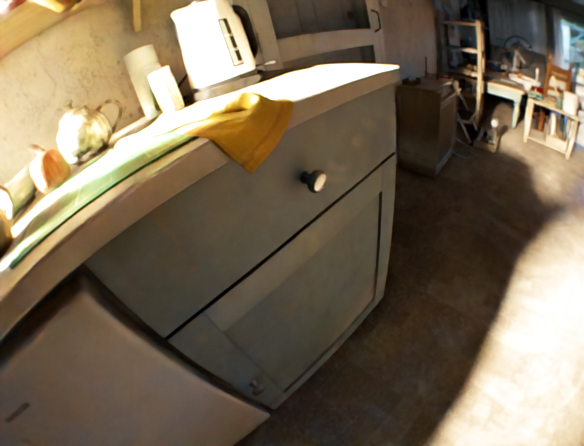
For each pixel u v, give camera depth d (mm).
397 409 658
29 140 422
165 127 294
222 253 319
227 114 274
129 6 414
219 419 495
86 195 221
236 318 387
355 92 345
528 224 1020
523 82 1808
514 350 627
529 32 2275
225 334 397
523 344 623
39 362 177
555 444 247
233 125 243
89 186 244
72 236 173
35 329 177
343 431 652
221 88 439
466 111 1849
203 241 292
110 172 254
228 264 333
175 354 383
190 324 326
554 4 1269
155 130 300
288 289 466
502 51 2722
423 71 1690
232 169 281
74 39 389
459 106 2546
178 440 422
